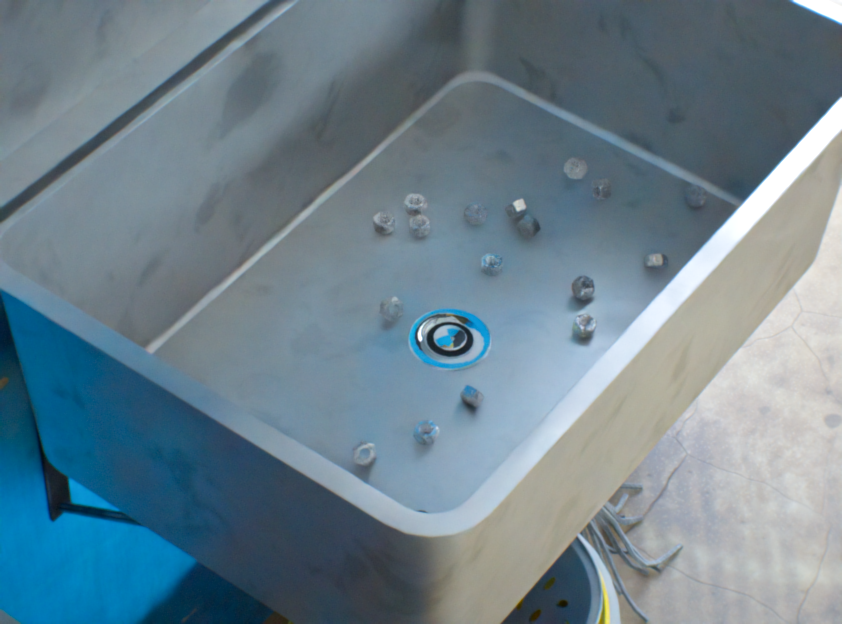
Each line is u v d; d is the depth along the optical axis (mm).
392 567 1385
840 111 1609
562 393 1690
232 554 1522
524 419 1670
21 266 1522
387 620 1437
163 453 1487
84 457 1573
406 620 1425
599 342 1729
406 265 1780
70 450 1581
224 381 1685
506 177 1857
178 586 2114
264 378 1688
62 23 1520
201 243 1706
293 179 1783
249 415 1382
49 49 1522
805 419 2562
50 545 1864
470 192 1843
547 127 1904
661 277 1782
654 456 2513
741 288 1634
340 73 1774
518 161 1872
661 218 1830
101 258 1600
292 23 1682
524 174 1861
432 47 1885
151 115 1577
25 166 1533
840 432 2550
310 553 1445
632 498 2469
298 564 1467
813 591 2389
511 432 1661
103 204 1573
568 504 1529
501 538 1429
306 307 1743
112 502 1593
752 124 1792
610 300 1761
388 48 1822
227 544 1517
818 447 2533
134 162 1583
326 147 1805
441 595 1402
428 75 1900
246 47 1642
